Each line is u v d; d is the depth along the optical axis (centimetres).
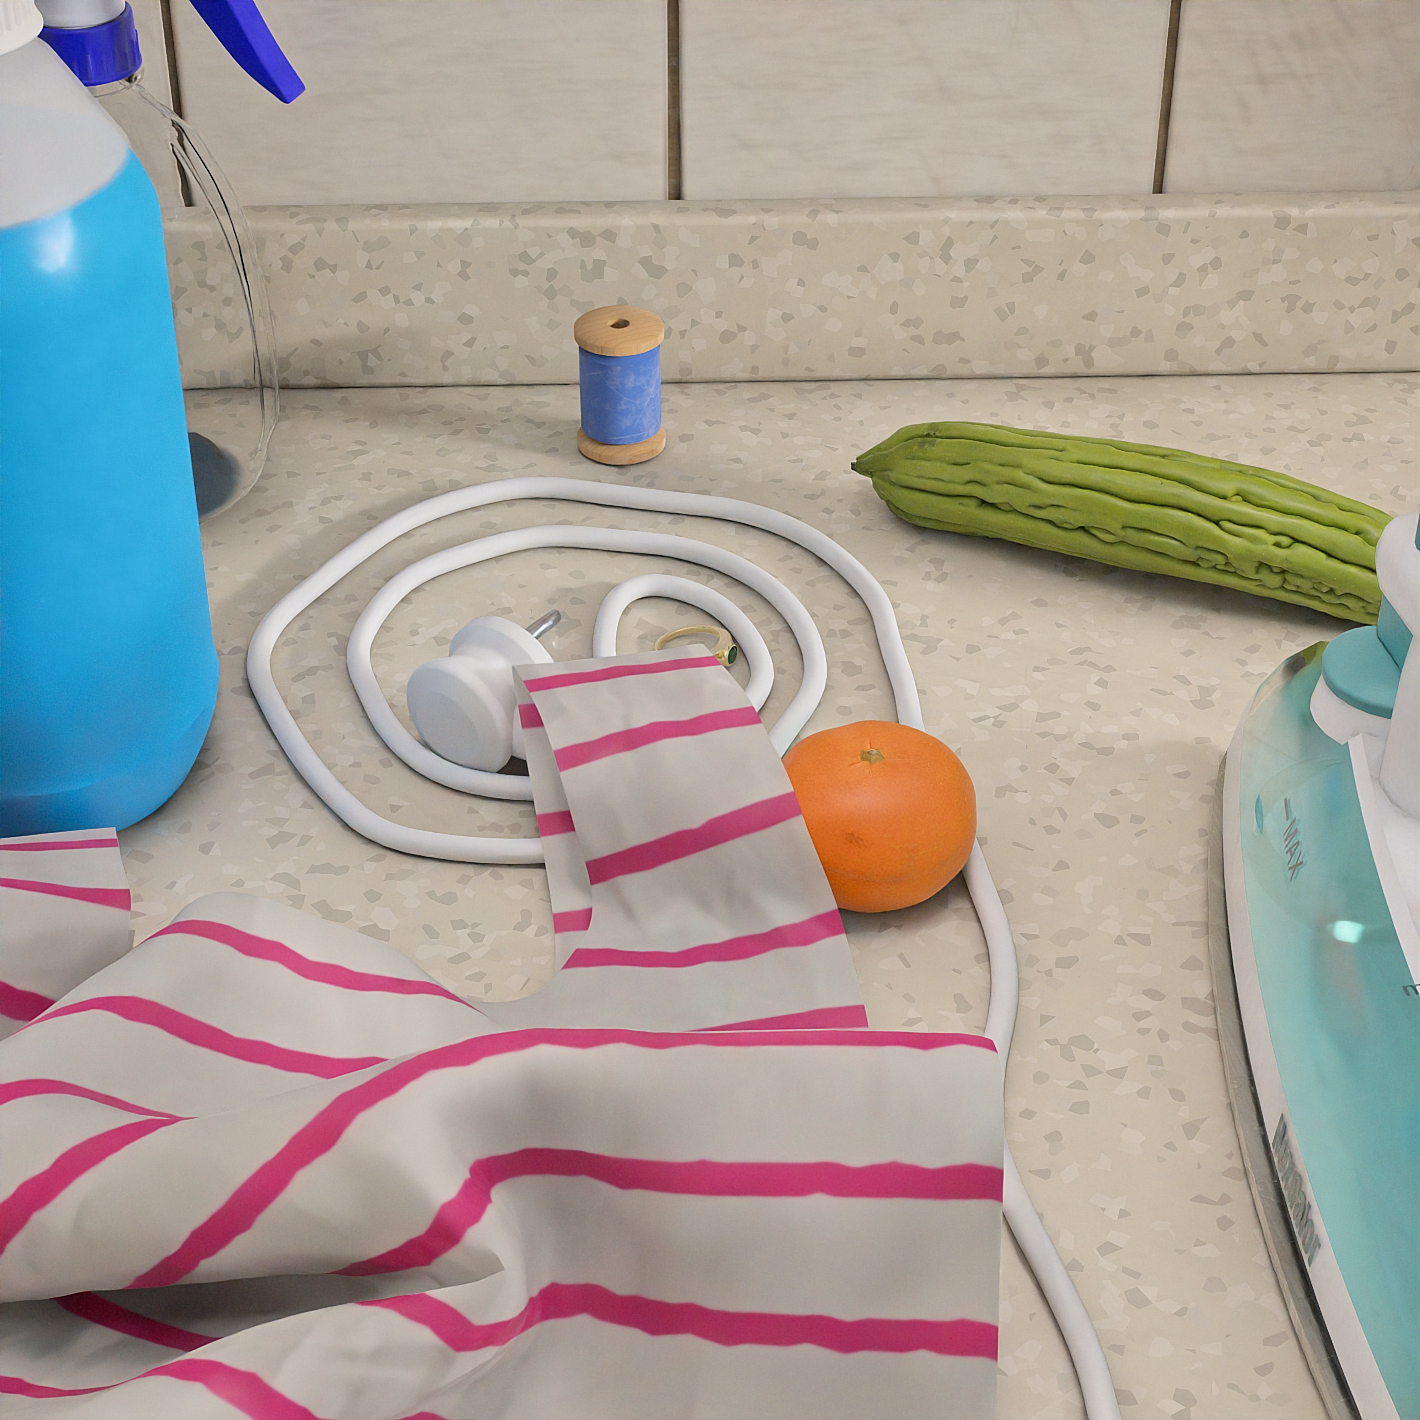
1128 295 88.1
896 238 86.6
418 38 84.2
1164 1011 63.9
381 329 87.8
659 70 85.1
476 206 86.6
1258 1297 56.5
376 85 85.0
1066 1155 59.9
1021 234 86.7
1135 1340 55.5
